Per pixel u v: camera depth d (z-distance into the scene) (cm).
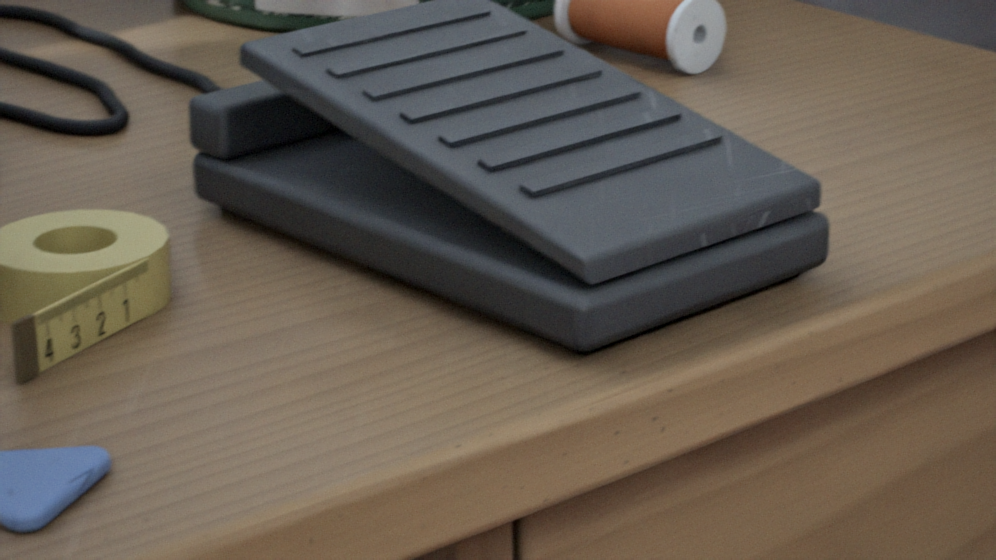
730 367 55.3
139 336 56.3
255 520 47.0
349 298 58.7
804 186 58.5
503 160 57.1
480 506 50.9
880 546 66.7
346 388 53.3
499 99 60.6
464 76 61.6
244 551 46.8
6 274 56.6
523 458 51.4
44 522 46.3
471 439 50.6
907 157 69.7
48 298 56.2
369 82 60.6
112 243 59.0
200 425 51.3
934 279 60.1
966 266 60.9
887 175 68.0
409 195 60.7
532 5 84.7
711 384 55.0
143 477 48.7
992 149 70.5
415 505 49.6
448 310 57.9
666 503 59.8
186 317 57.5
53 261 56.7
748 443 61.3
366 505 48.7
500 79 61.8
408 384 53.5
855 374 58.7
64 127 72.1
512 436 51.1
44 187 67.3
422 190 61.1
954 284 60.5
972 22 143.6
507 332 56.5
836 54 81.0
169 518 46.9
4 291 56.8
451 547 55.4
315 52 61.7
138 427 51.2
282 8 83.2
